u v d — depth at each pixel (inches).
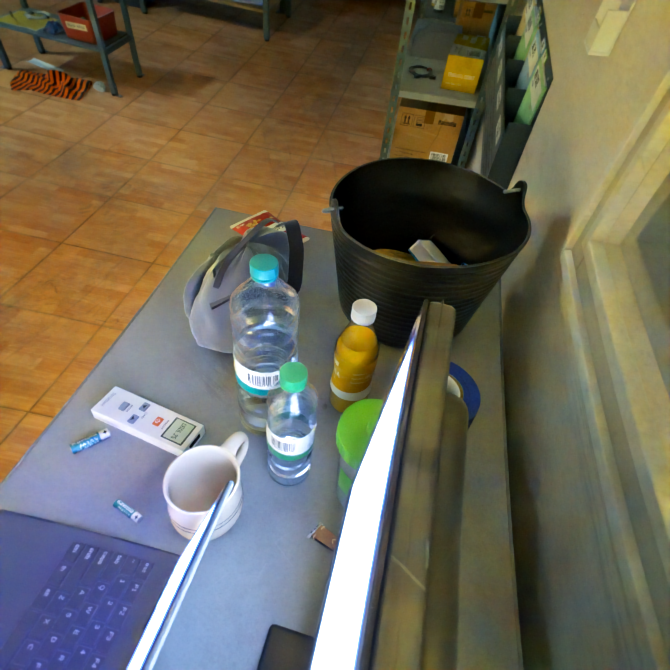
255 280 22.09
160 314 36.05
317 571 24.84
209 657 22.28
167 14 170.82
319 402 31.77
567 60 46.14
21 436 61.14
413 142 102.67
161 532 25.55
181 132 118.09
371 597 7.96
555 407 28.98
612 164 27.18
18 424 62.20
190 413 30.43
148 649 14.60
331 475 28.34
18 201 93.28
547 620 25.28
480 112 93.25
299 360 34.10
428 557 8.49
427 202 38.71
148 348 33.74
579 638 22.18
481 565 25.80
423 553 8.47
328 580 18.12
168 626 14.46
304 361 34.07
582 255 28.99
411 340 13.44
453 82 93.81
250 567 24.72
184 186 102.53
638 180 25.30
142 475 27.52
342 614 11.79
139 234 90.18
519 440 33.82
